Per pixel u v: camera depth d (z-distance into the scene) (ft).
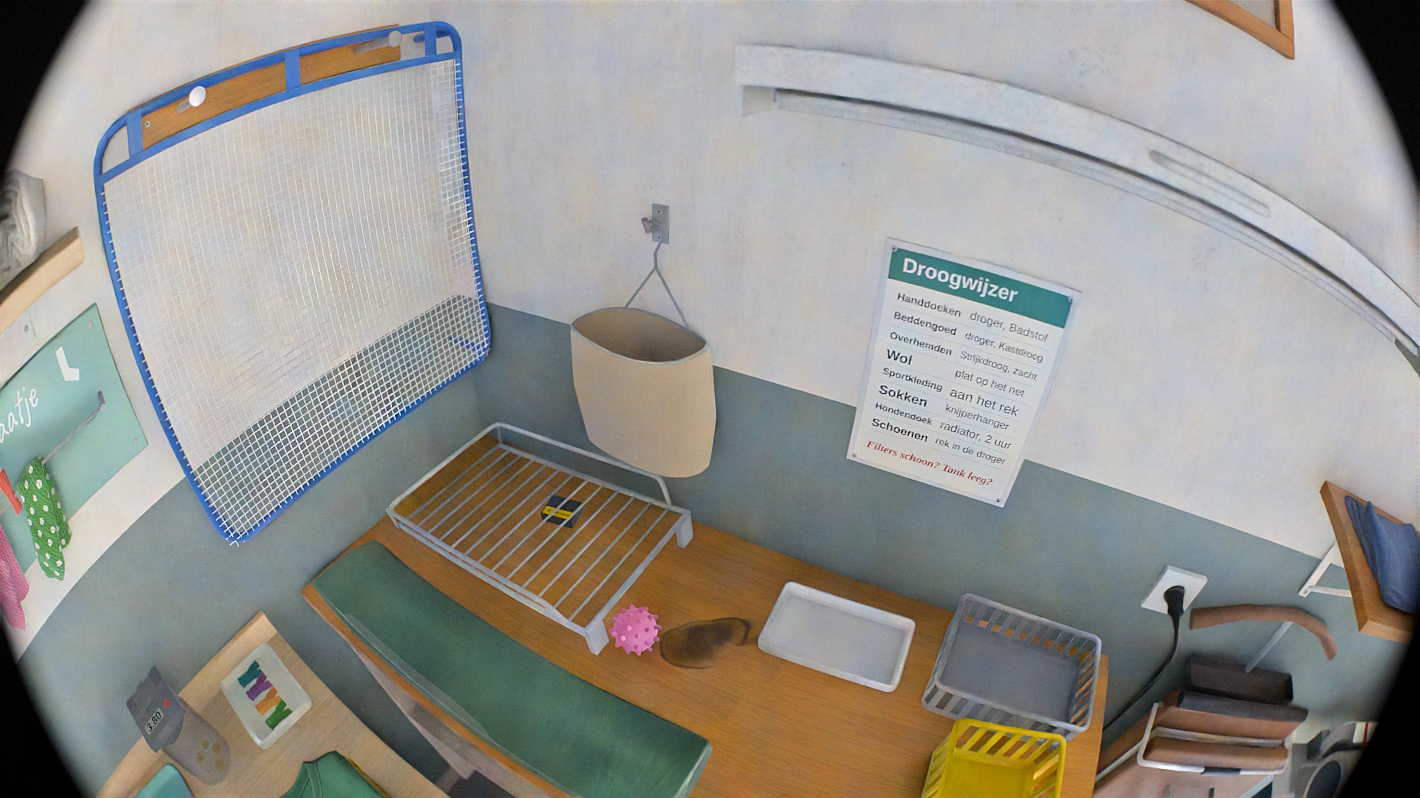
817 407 2.431
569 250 2.610
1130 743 1.981
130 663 1.391
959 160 1.674
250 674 2.019
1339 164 0.829
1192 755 1.611
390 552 2.733
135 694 1.275
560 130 2.294
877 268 2.008
